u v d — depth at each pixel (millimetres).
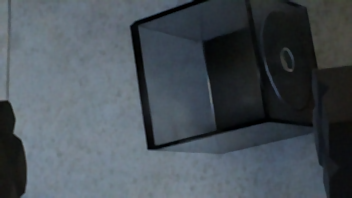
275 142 528
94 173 606
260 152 534
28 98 648
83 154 613
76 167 616
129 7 601
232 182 543
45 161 633
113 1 610
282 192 523
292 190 519
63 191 621
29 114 646
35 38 649
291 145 522
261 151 533
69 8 633
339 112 129
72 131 621
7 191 139
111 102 603
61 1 638
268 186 529
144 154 583
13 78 659
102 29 613
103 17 614
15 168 145
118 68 602
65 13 634
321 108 138
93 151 609
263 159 532
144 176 582
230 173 545
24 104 650
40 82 643
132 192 586
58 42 636
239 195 540
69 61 628
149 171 580
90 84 615
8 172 143
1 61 668
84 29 623
